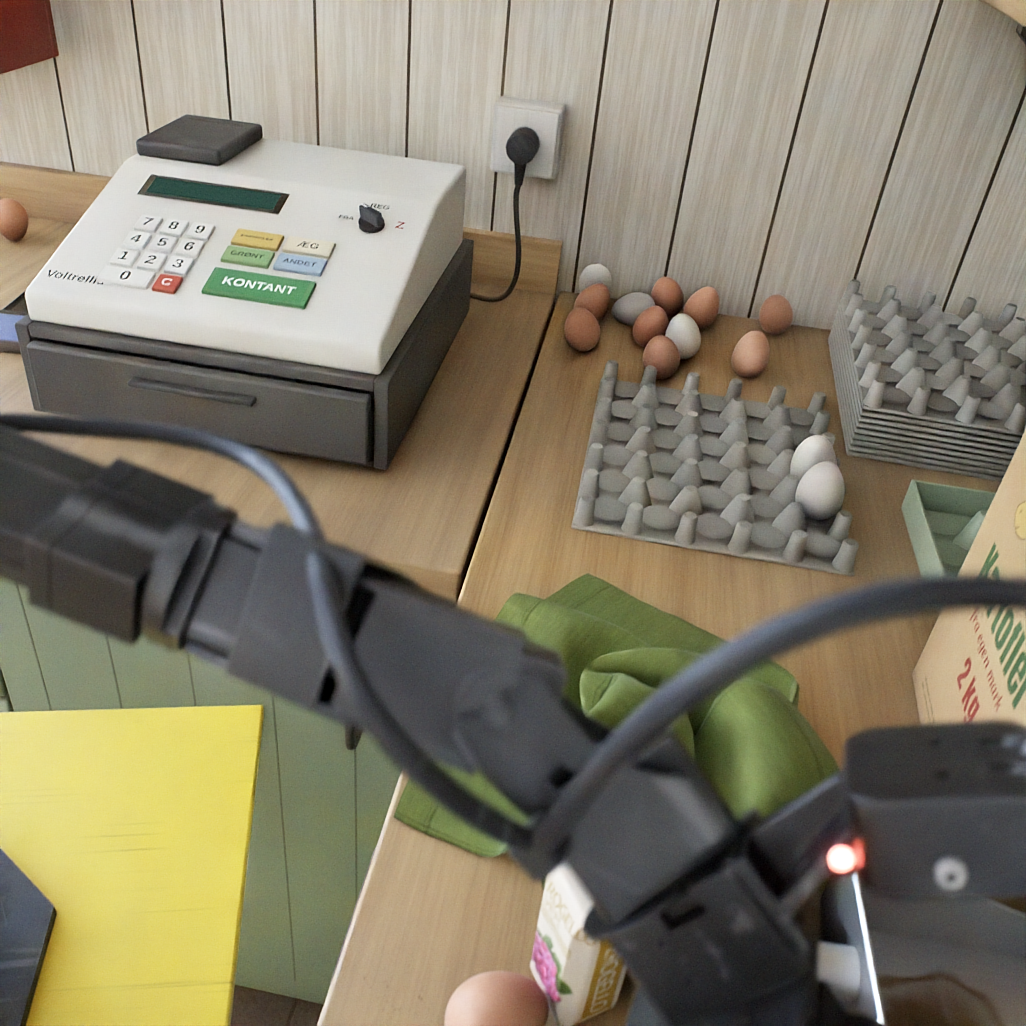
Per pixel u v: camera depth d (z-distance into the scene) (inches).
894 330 43.99
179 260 35.60
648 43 44.52
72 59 49.71
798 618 6.70
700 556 33.41
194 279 35.22
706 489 36.33
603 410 39.71
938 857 8.86
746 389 44.10
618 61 45.17
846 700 28.24
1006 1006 20.86
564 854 9.67
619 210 49.05
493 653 10.36
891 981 21.03
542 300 50.59
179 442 13.29
